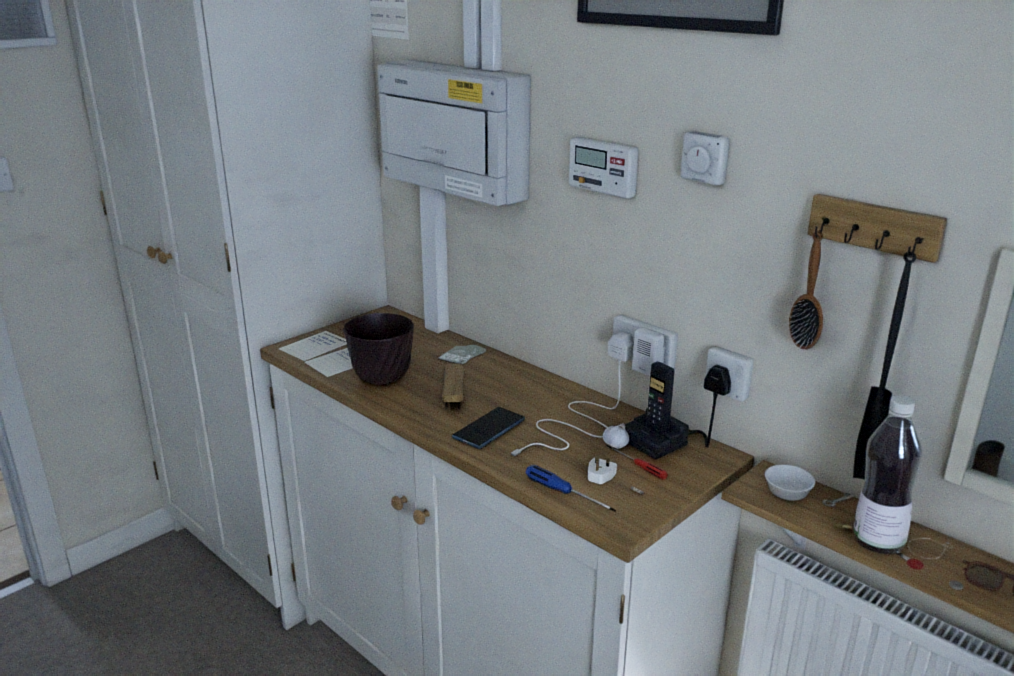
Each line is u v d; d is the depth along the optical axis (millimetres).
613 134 1707
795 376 1582
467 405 1883
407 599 2033
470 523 1769
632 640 1566
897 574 1383
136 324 2576
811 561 1629
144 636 2490
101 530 2770
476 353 2117
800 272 1513
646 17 1559
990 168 1255
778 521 1516
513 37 1813
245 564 2551
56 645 2458
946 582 1356
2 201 2283
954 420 1401
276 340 2188
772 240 1533
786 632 1673
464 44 1883
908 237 1348
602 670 1595
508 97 1780
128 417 2723
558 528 1562
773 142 1477
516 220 1968
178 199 2136
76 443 2624
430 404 1887
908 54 1286
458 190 1928
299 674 2359
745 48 1462
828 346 1518
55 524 2635
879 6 1295
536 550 1640
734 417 1705
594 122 1731
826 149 1416
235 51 1887
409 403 1891
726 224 1588
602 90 1694
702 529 1647
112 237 2496
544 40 1758
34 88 2260
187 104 1958
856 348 1482
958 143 1275
